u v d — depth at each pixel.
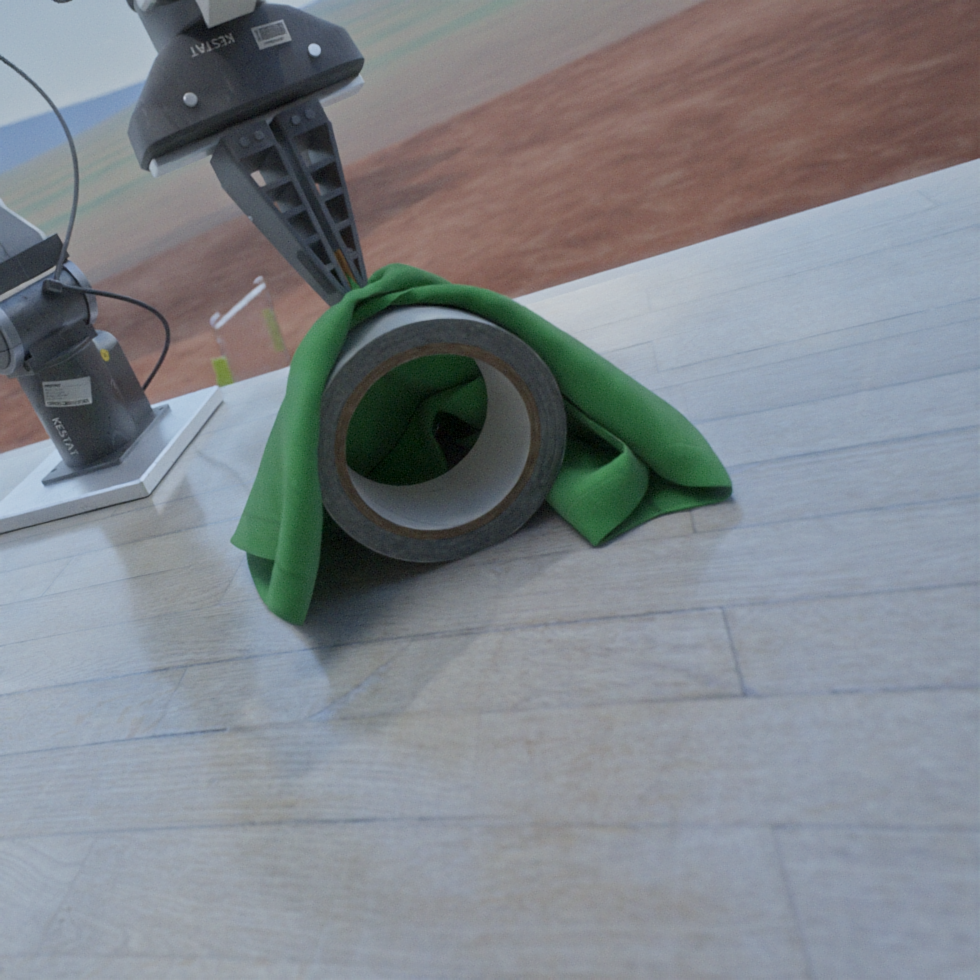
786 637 0.270
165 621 0.431
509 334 0.347
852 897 0.203
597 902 0.222
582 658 0.294
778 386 0.394
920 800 0.215
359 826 0.271
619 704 0.272
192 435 0.662
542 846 0.241
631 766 0.251
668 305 0.520
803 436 0.355
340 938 0.242
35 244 0.638
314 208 0.383
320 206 0.377
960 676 0.239
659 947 0.208
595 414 0.356
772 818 0.224
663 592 0.307
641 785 0.245
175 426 0.665
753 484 0.340
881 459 0.325
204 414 0.687
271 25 0.381
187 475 0.599
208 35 0.373
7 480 0.781
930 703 0.236
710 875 0.218
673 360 0.455
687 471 0.340
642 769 0.249
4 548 0.625
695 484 0.338
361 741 0.301
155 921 0.273
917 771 0.221
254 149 0.372
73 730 0.382
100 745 0.364
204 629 0.408
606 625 0.303
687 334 0.476
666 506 0.346
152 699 0.376
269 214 0.375
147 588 0.471
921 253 0.453
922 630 0.255
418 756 0.285
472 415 0.419
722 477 0.335
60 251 0.651
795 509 0.319
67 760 0.365
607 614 0.308
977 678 0.237
